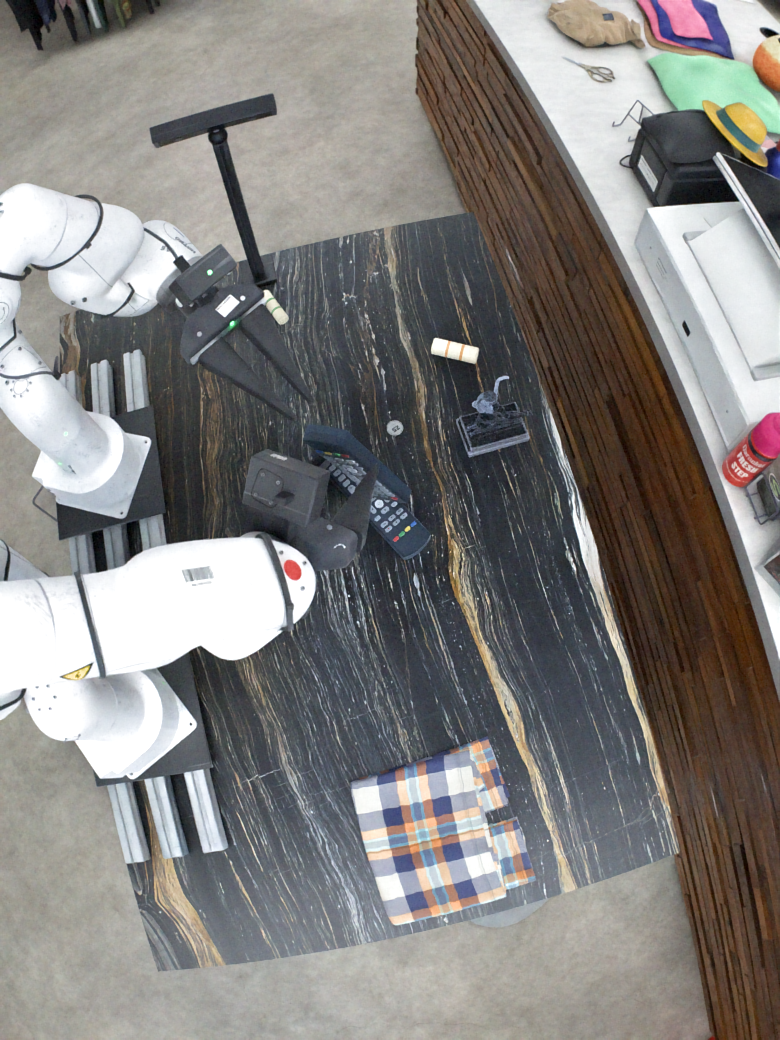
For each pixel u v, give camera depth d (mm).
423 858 893
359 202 2288
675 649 1409
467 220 1211
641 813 923
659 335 1112
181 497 1062
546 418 1096
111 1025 1531
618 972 1592
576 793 935
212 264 723
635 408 1334
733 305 985
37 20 2619
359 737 961
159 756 911
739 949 1247
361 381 1115
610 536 1678
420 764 937
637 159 1173
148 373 1126
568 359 1649
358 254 1189
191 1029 1541
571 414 1734
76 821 1714
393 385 1113
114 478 963
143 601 491
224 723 965
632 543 1535
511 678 983
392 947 1628
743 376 974
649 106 1280
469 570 1028
